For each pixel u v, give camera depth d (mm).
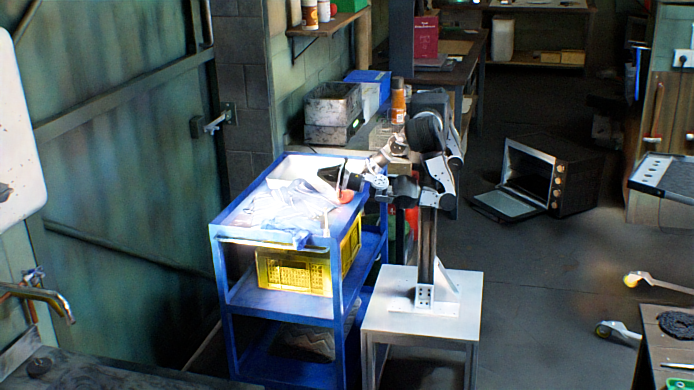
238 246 3201
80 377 1507
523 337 2949
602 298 3208
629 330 2964
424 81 3722
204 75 2866
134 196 2431
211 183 2999
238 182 3049
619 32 7280
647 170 2810
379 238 2844
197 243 2938
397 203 2020
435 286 2359
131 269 2439
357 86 3066
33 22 1845
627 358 2786
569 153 3984
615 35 7305
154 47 2462
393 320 2304
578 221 3968
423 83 3729
